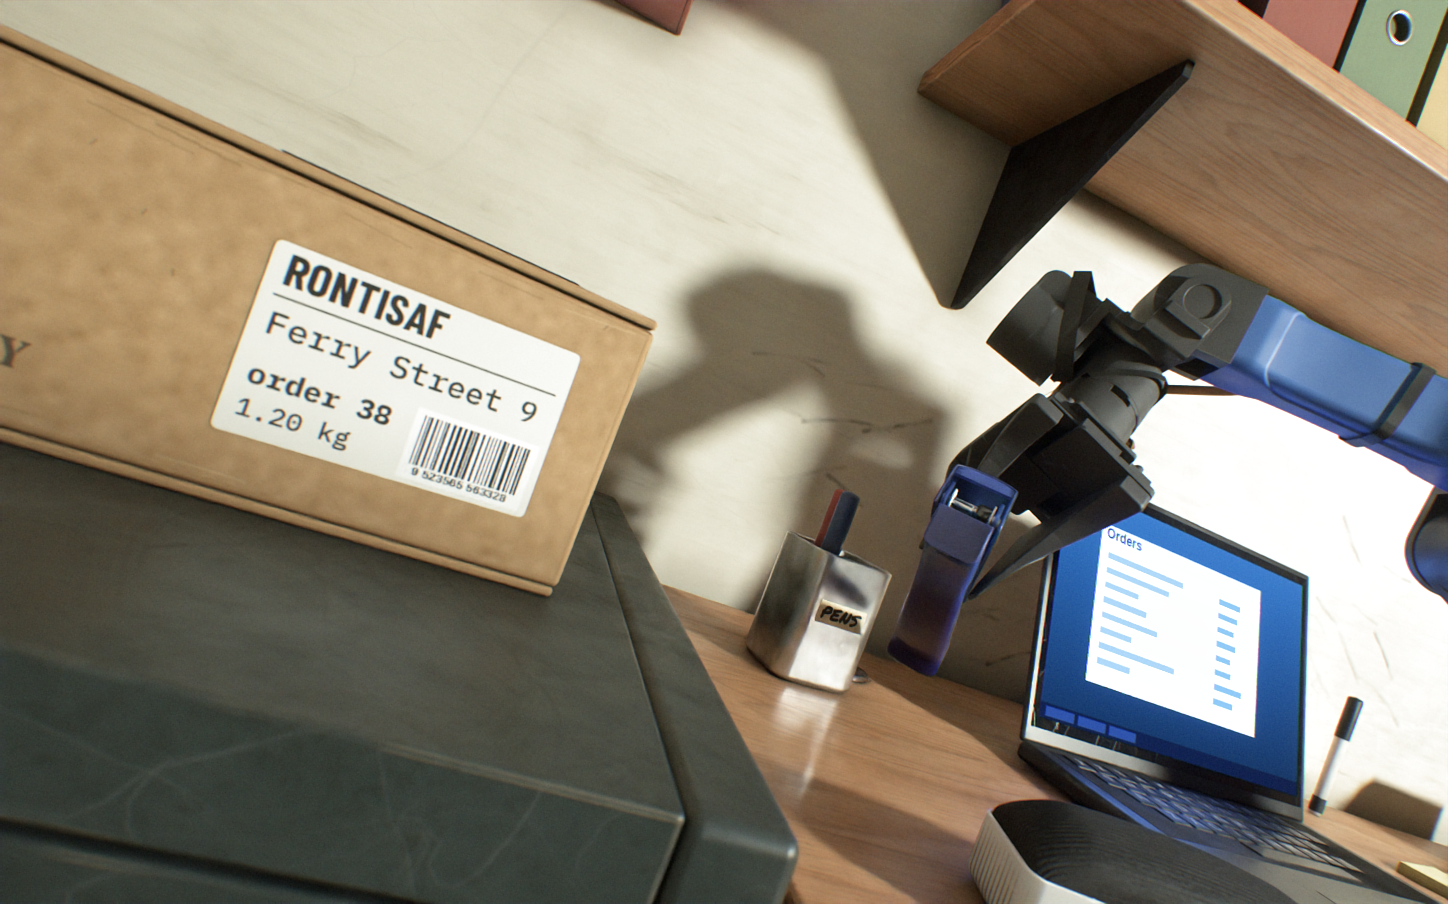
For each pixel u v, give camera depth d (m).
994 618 0.822
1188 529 0.694
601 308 0.282
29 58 0.214
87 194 0.222
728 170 0.710
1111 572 0.643
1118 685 0.623
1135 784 0.566
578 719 0.190
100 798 0.135
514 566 0.279
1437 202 0.614
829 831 0.330
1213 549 0.702
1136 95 0.609
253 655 0.159
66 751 0.133
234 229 0.236
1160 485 0.864
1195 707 0.655
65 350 0.224
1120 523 0.659
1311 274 0.797
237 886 0.142
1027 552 0.494
